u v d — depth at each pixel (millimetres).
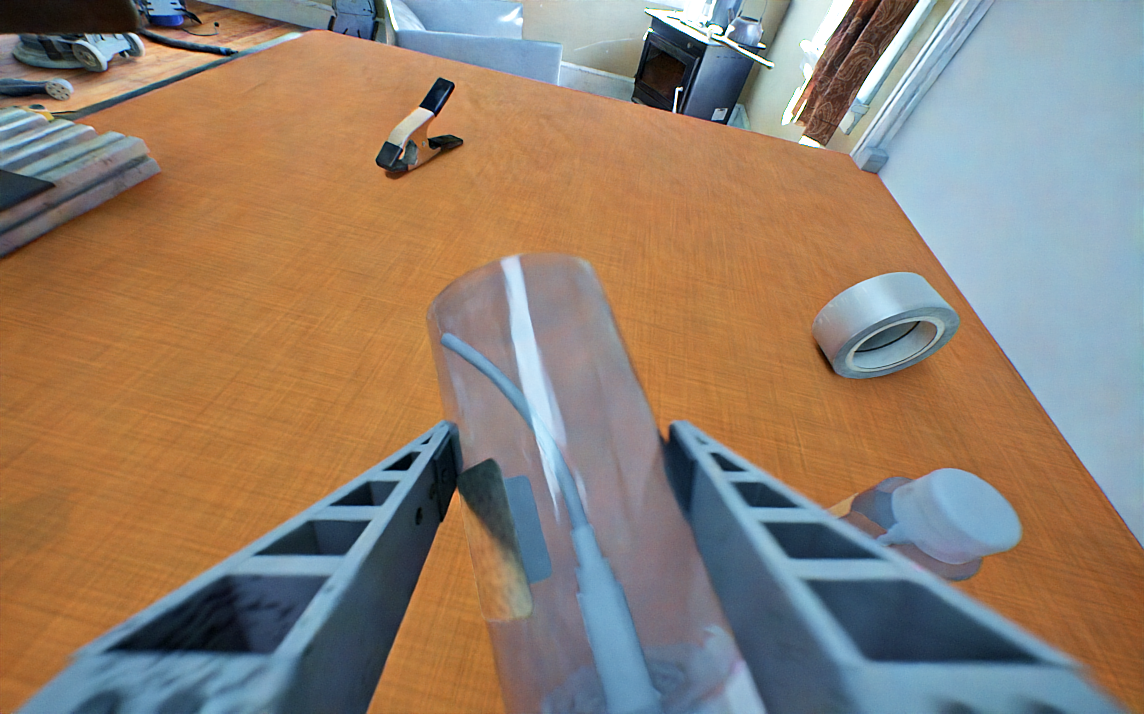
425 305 442
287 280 436
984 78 673
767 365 460
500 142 716
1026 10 628
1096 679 301
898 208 782
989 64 670
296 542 72
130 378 341
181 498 289
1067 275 490
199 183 520
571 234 568
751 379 443
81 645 234
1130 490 395
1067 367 468
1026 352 513
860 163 885
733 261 584
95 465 295
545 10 3162
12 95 2173
